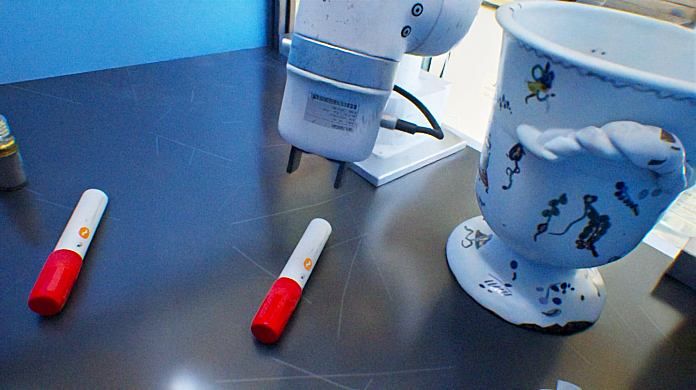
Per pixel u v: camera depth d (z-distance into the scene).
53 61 0.674
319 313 0.383
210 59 0.819
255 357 0.342
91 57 0.707
